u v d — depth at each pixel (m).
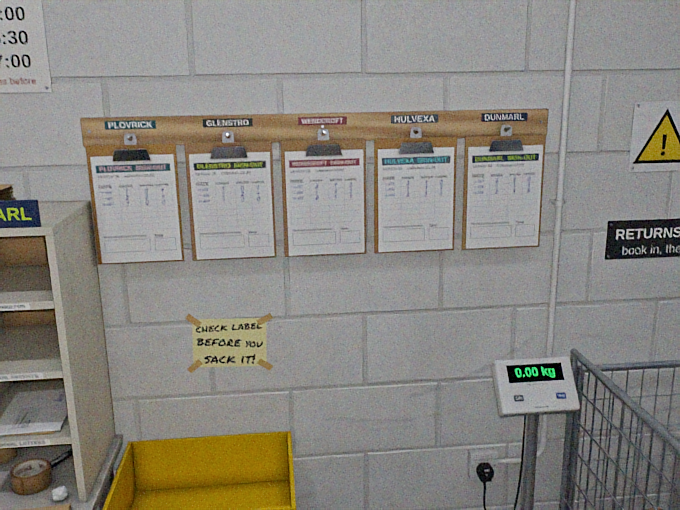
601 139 1.931
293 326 1.969
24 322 1.864
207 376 1.979
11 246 1.809
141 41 1.734
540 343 2.066
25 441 1.604
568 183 1.949
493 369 1.902
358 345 2.005
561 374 1.889
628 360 2.113
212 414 2.010
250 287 1.926
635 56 1.878
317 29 1.772
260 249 1.861
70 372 1.576
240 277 1.916
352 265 1.942
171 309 1.918
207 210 1.819
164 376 1.965
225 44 1.757
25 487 1.687
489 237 1.923
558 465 2.181
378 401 2.057
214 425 2.020
